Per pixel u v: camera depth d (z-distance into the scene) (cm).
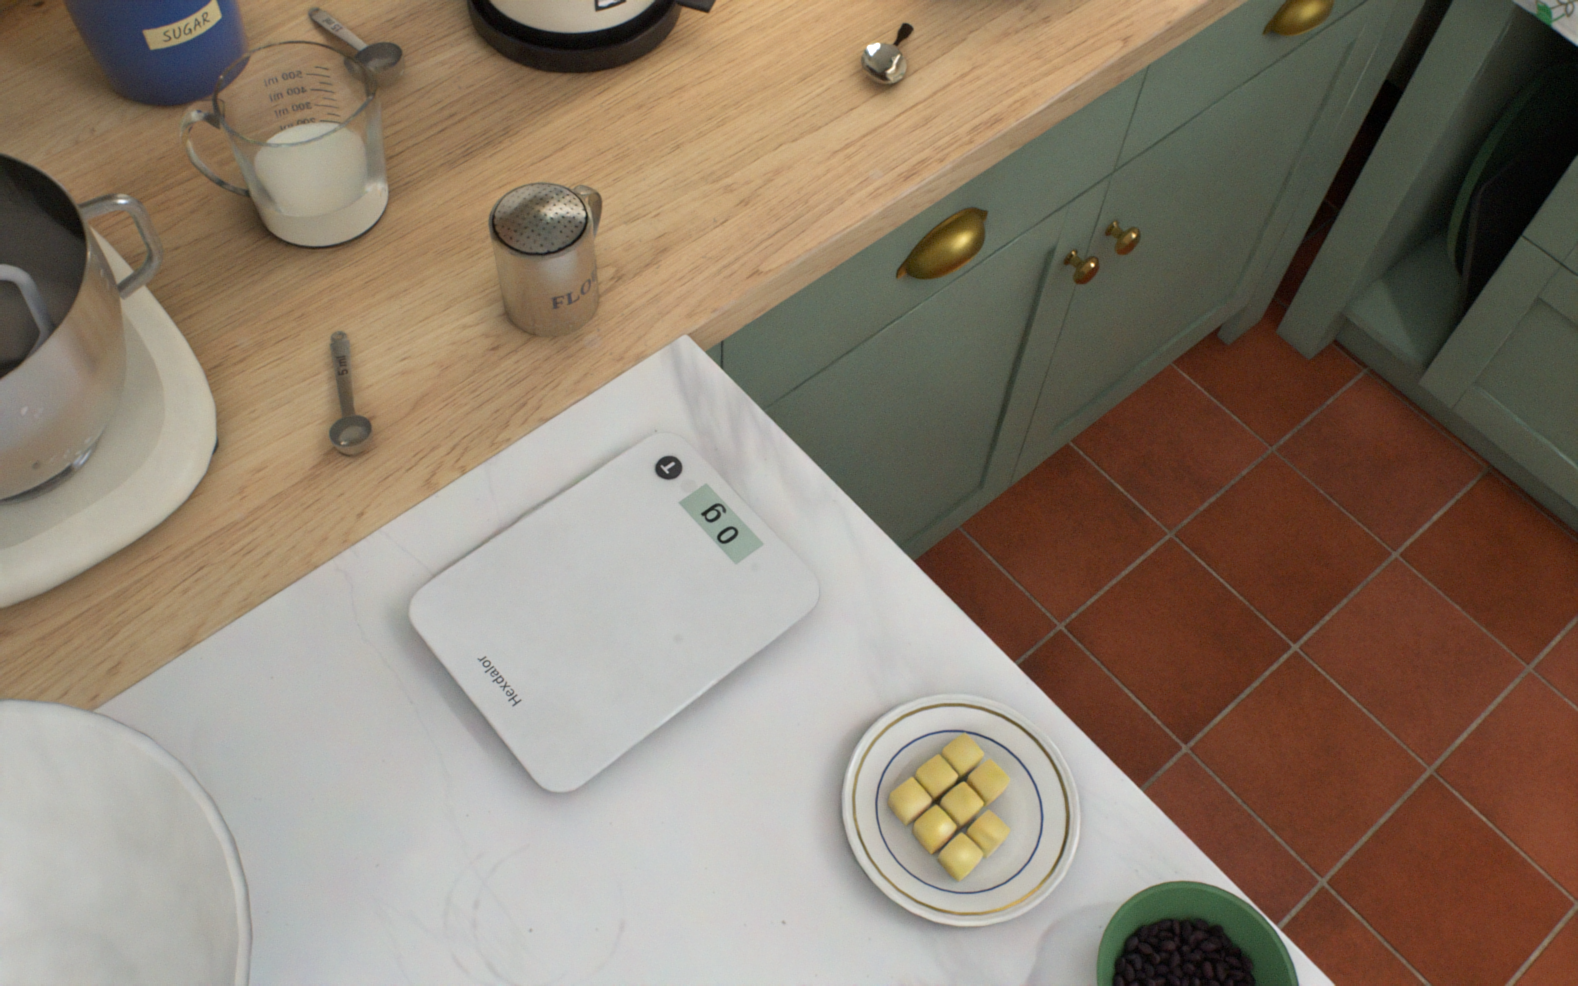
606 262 109.2
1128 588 201.7
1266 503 210.2
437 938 82.9
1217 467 213.0
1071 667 194.9
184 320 104.3
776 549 95.2
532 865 85.4
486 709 88.4
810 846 86.9
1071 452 212.9
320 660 91.4
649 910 84.4
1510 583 205.5
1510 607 203.5
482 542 96.3
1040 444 192.9
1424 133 185.8
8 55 116.9
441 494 98.1
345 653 91.7
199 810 72.7
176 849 76.3
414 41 120.3
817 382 132.4
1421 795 188.2
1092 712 191.7
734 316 109.5
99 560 92.5
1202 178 167.4
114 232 108.1
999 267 142.8
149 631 91.7
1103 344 184.7
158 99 114.0
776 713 91.2
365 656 91.7
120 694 89.5
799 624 94.5
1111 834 88.3
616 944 83.3
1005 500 208.0
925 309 137.6
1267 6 143.7
